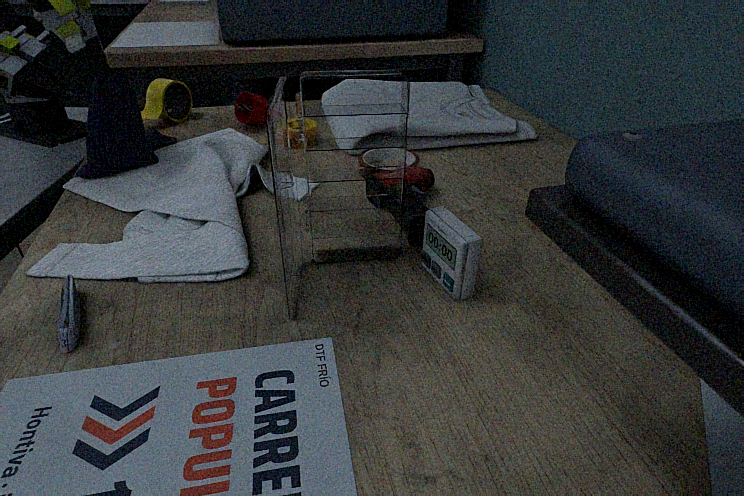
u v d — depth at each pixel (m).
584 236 0.228
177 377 0.386
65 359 0.402
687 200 0.185
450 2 1.275
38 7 0.596
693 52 0.617
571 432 0.348
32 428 0.346
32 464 0.324
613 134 0.234
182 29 1.149
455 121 0.794
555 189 0.266
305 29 1.010
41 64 0.717
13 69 0.672
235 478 0.315
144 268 0.494
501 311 0.458
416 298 0.473
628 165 0.212
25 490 0.309
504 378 0.389
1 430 0.346
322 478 0.316
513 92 1.033
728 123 0.248
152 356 0.405
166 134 0.845
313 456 0.329
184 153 0.762
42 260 0.512
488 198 0.653
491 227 0.589
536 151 0.796
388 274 0.505
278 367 0.395
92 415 0.356
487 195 0.661
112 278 0.490
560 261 0.529
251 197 0.649
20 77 0.676
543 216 0.258
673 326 0.184
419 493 0.309
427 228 0.485
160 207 0.574
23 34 0.723
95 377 0.385
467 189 0.676
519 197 0.657
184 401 0.366
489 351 0.414
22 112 1.023
